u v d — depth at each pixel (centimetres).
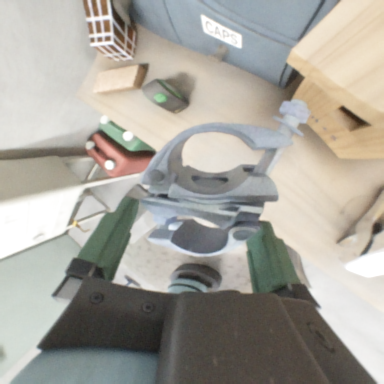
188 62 25.9
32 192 62.2
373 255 17.8
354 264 19.3
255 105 24.4
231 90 25.1
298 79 20.5
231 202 11.8
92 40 25.8
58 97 64.1
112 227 9.5
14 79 50.8
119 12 23.1
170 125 30.6
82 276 6.0
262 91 23.2
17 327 119.0
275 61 15.9
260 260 10.7
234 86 24.6
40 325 122.7
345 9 8.2
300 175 24.6
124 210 11.2
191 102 28.1
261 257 10.6
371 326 99.5
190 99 28.0
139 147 97.8
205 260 50.4
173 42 25.4
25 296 128.1
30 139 71.0
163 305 5.0
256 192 10.5
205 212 11.5
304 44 8.7
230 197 10.8
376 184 20.1
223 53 19.0
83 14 51.4
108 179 107.9
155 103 24.5
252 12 13.2
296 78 20.6
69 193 82.1
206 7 15.6
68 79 60.3
